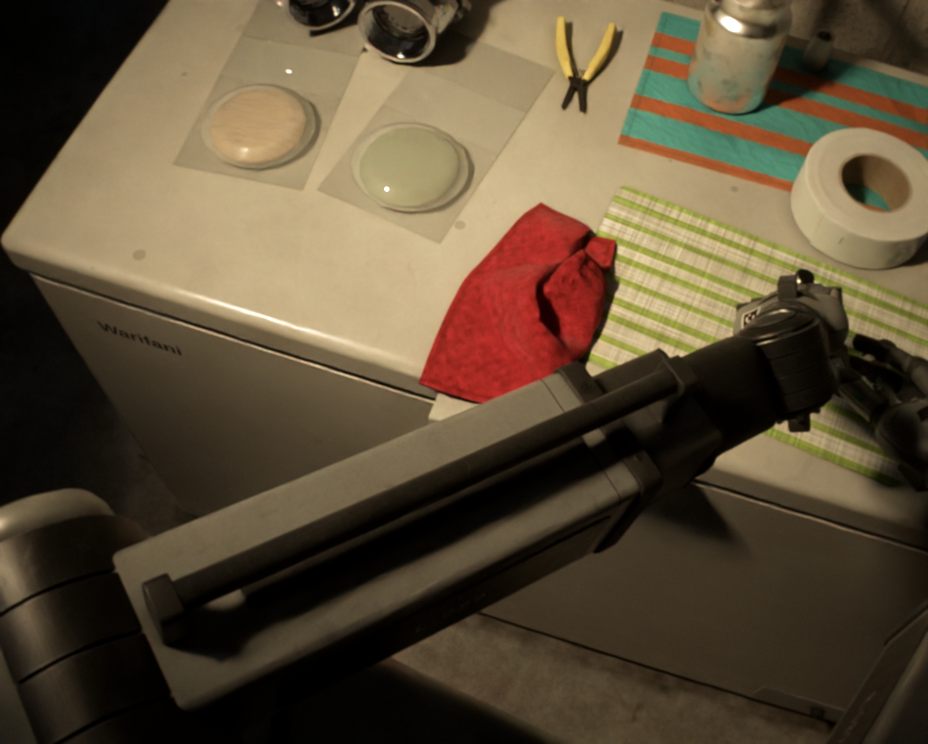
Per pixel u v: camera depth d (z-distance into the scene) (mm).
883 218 998
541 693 1632
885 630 1157
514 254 1006
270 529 458
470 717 565
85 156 1059
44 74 2268
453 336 964
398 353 956
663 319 987
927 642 519
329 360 987
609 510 512
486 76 1143
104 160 1058
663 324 985
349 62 1144
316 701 564
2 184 2102
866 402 798
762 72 1072
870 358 937
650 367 576
